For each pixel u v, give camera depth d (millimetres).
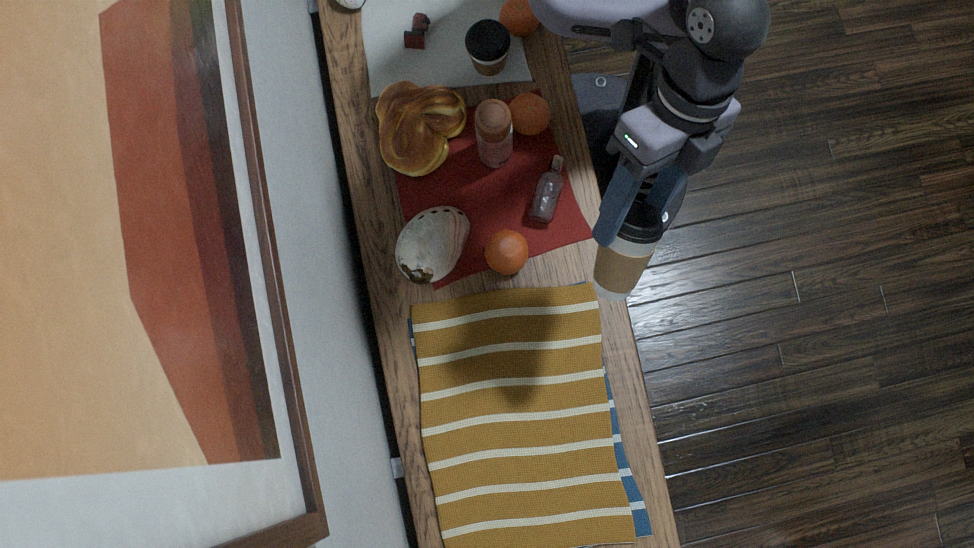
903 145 2199
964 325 2122
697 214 2185
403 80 1354
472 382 1292
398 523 1259
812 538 2053
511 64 1372
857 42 2247
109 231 434
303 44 1306
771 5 2268
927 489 2062
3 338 311
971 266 2145
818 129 2211
